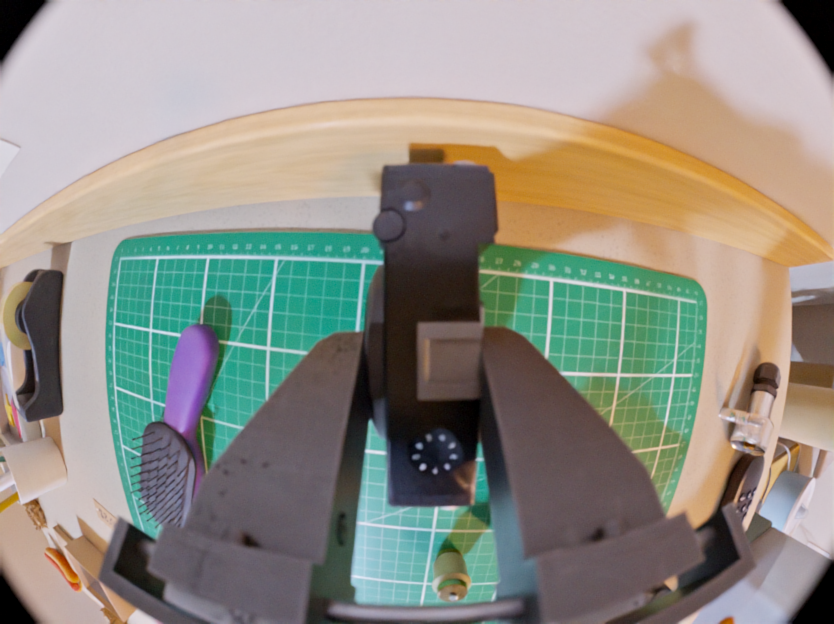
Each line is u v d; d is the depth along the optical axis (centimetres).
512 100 9.1
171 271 16.2
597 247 15.9
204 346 14.4
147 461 13.4
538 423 6.7
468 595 15.4
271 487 5.6
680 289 15.4
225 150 10.0
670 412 15.3
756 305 15.4
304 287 15.9
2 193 6.0
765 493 32.3
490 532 15.5
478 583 15.4
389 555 15.6
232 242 16.1
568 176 11.9
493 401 7.4
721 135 6.9
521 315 15.7
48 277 14.8
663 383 15.3
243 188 13.9
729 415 14.2
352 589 5.6
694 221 13.3
